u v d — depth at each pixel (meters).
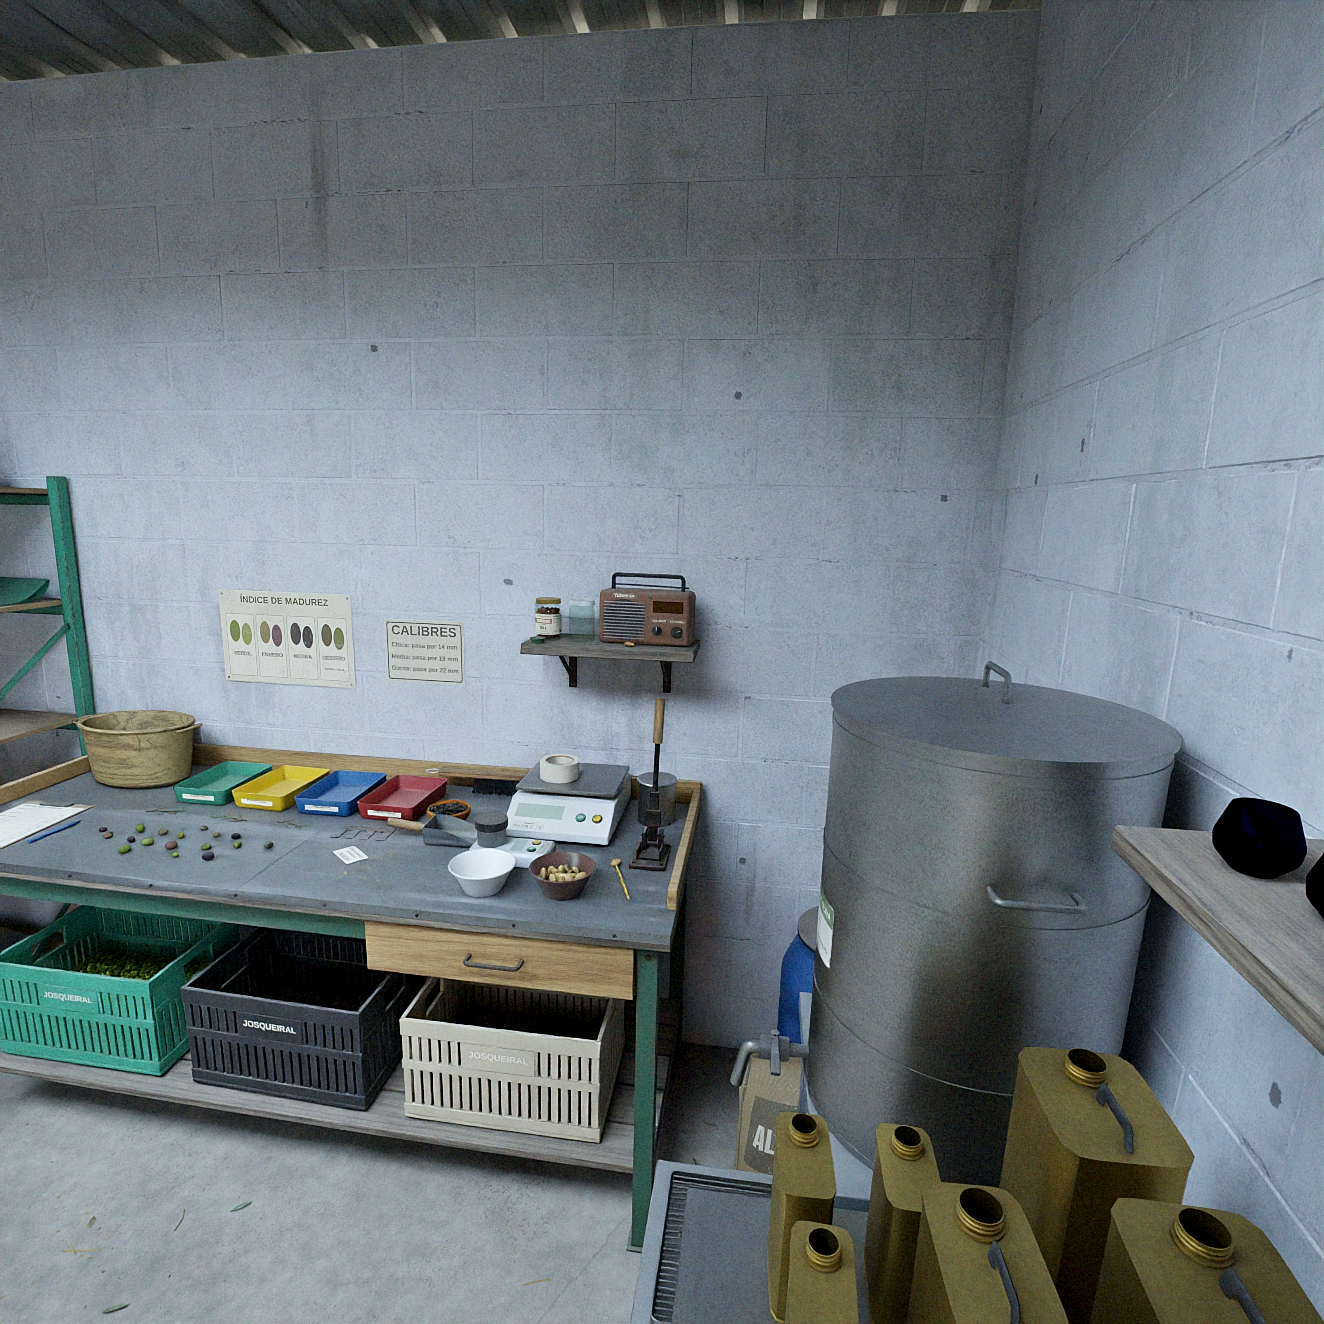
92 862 1.789
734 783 2.272
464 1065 1.803
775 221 1.958
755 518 2.113
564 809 2.009
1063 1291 0.716
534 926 1.593
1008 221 1.881
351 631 2.347
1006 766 0.886
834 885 1.107
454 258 2.091
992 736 0.929
